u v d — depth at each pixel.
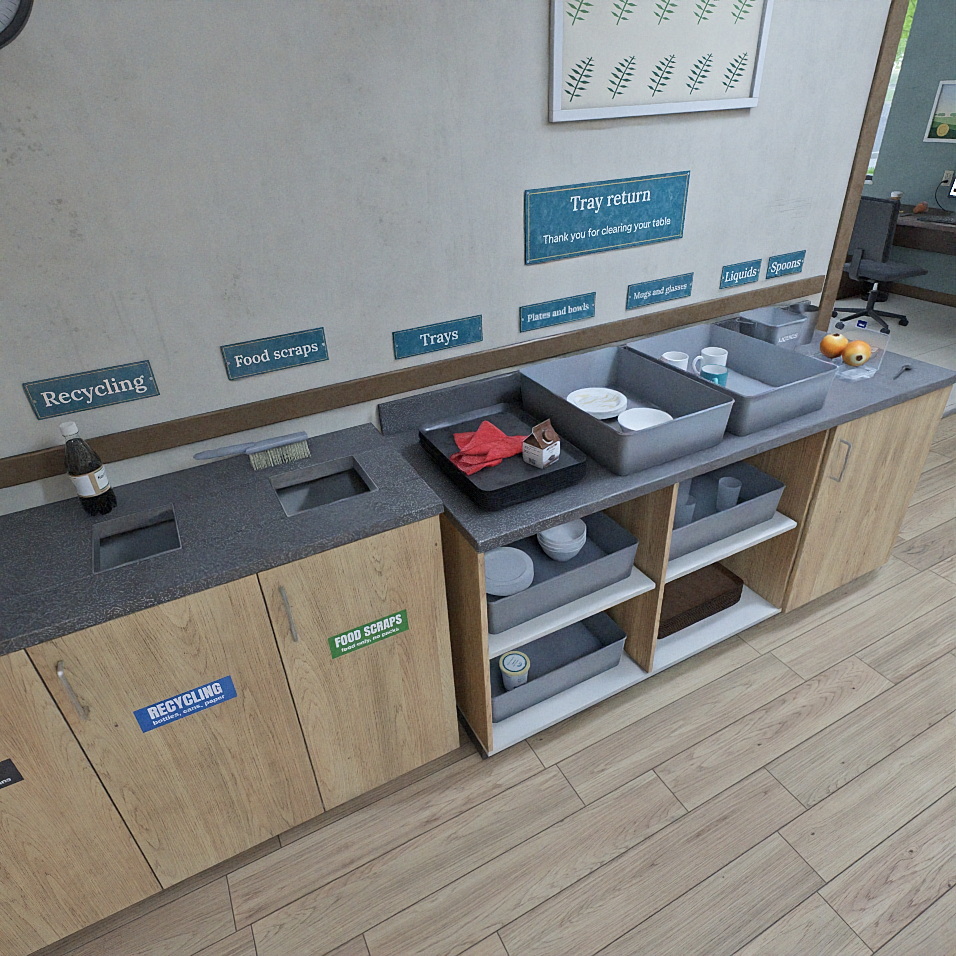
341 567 1.435
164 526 1.700
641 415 1.823
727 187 2.089
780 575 2.249
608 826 1.775
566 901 1.616
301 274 1.589
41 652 1.198
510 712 1.943
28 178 1.265
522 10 1.553
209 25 1.290
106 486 1.479
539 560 1.993
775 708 2.082
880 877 1.633
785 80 2.006
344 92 1.455
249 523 1.438
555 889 1.642
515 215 1.785
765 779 1.874
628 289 2.080
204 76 1.323
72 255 1.354
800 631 2.366
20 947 1.494
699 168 2.004
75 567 1.327
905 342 4.826
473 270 1.800
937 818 1.755
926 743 1.951
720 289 2.280
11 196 1.266
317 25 1.374
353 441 1.759
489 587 1.835
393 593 1.542
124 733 1.364
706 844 1.722
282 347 1.642
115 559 1.678
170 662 1.338
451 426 1.813
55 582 1.288
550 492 1.583
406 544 1.492
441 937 1.559
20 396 1.425
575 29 1.623
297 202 1.511
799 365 1.967
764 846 1.711
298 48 1.377
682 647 2.168
